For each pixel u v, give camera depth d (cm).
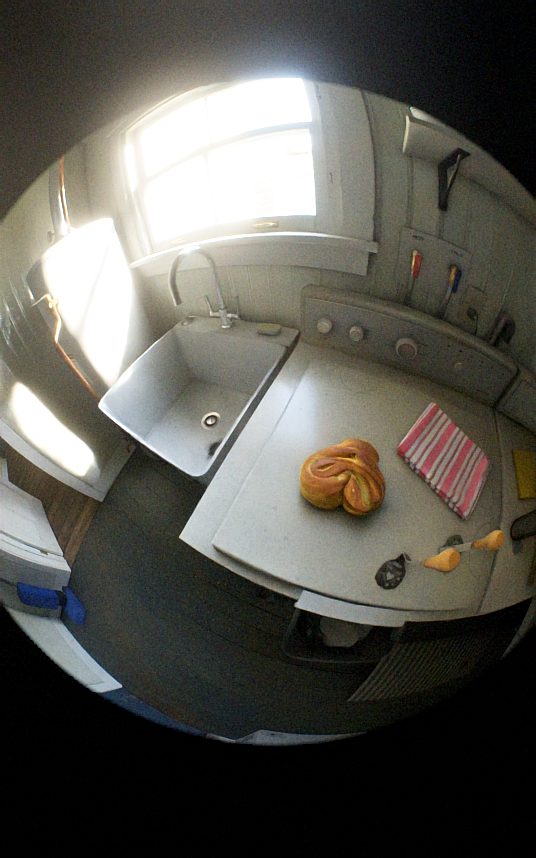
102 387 77.5
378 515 30.6
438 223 24.3
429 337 41.3
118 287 58.8
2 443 130.0
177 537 109.2
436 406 38.5
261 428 45.8
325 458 33.1
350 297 46.2
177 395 100.7
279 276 59.4
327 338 57.5
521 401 32.5
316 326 55.9
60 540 92.2
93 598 67.6
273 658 58.5
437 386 48.9
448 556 13.5
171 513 118.9
